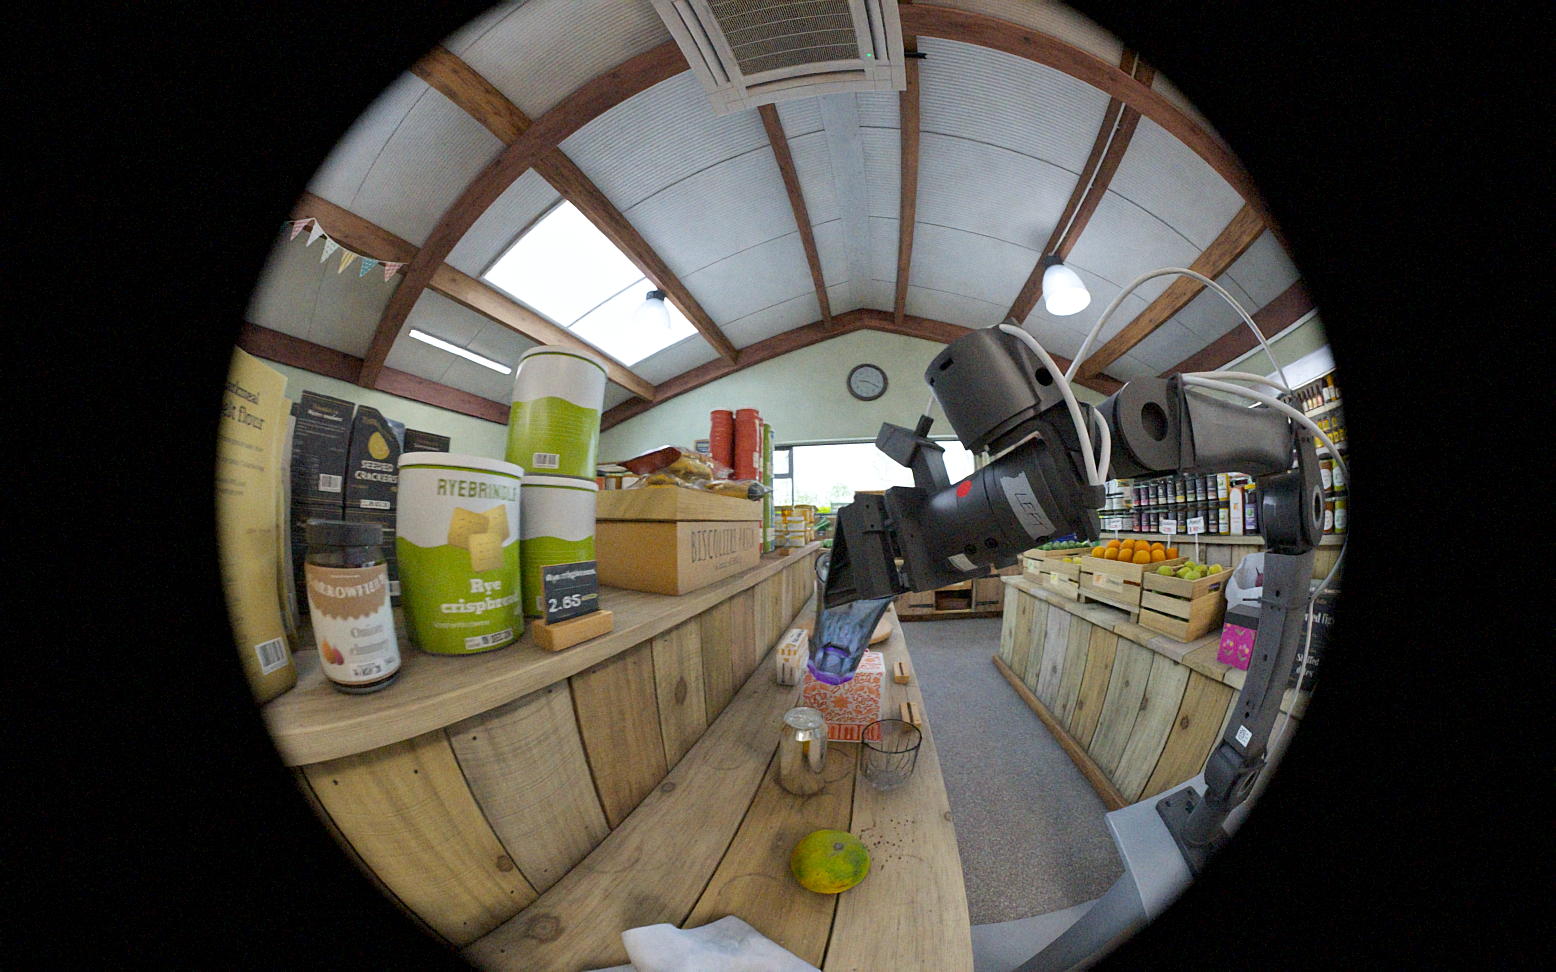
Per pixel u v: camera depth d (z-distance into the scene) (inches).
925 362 159.77
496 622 7.91
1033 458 5.78
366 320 47.59
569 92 28.80
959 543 7.41
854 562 8.61
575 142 45.20
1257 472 2.89
